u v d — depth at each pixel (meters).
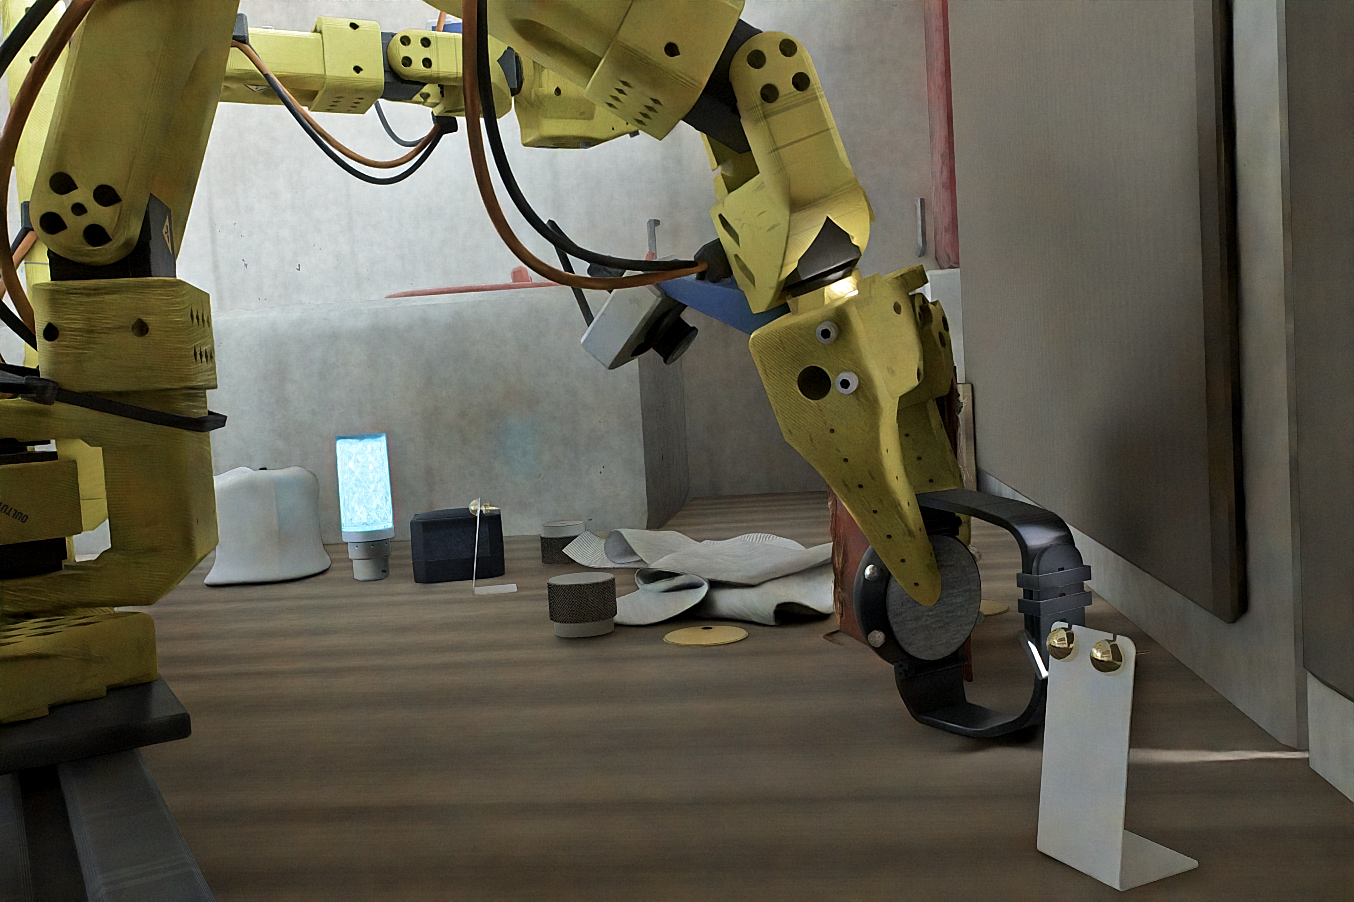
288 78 0.533
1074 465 0.546
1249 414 0.343
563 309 0.912
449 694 0.443
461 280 1.173
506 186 0.313
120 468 0.304
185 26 0.283
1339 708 0.291
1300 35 0.269
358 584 0.724
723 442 1.150
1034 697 0.328
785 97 0.319
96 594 0.299
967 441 0.914
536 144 0.620
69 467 0.299
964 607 0.380
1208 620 0.391
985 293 0.816
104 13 0.275
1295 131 0.275
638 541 0.716
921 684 0.375
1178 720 0.357
